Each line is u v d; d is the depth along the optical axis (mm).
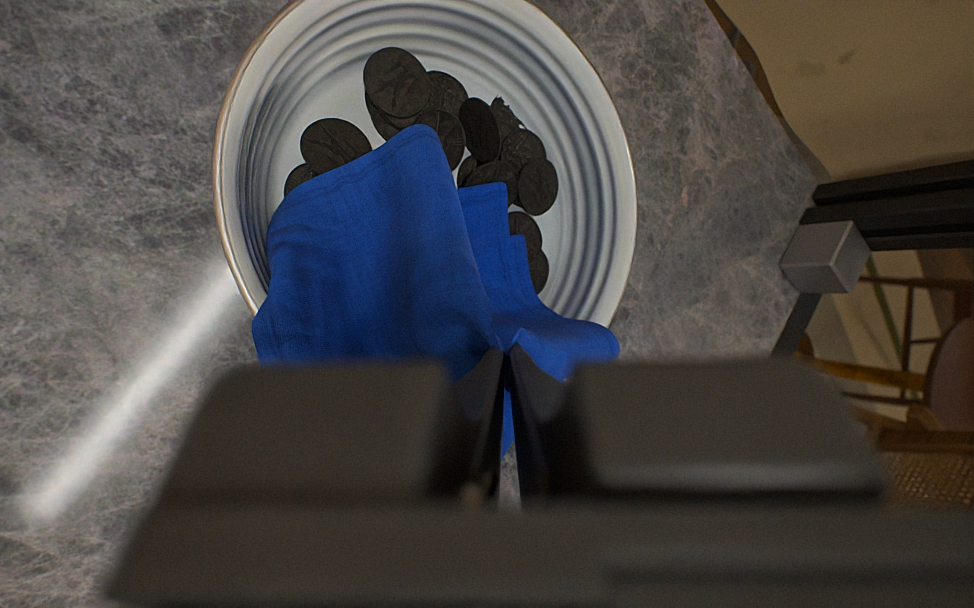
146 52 168
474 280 142
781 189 339
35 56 155
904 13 251
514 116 233
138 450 175
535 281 243
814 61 296
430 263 152
